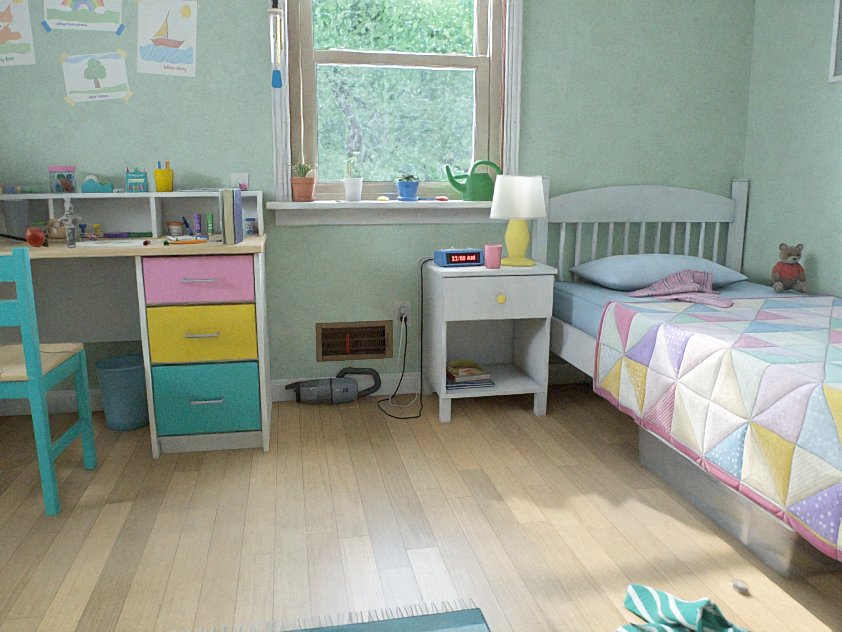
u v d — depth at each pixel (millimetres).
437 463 2151
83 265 2460
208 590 1463
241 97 2495
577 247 2835
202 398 2160
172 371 2123
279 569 1550
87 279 2473
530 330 2682
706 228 2999
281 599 1436
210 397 2164
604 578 1514
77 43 2342
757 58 2840
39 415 1717
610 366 2169
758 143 2868
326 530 1730
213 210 2525
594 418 2559
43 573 1508
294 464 2137
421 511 1834
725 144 2934
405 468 2112
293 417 2565
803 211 2624
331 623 1353
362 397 2808
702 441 1673
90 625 1331
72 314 2487
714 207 2923
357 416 2581
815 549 1600
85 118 2400
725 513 1808
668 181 2915
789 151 2684
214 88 2469
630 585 1438
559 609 1403
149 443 2295
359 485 1992
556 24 2675
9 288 2422
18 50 2306
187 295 2084
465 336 2839
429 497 1917
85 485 1965
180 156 2494
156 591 1454
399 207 2571
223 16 2424
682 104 2855
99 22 2343
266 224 2610
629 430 2433
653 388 1906
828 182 2487
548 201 2750
